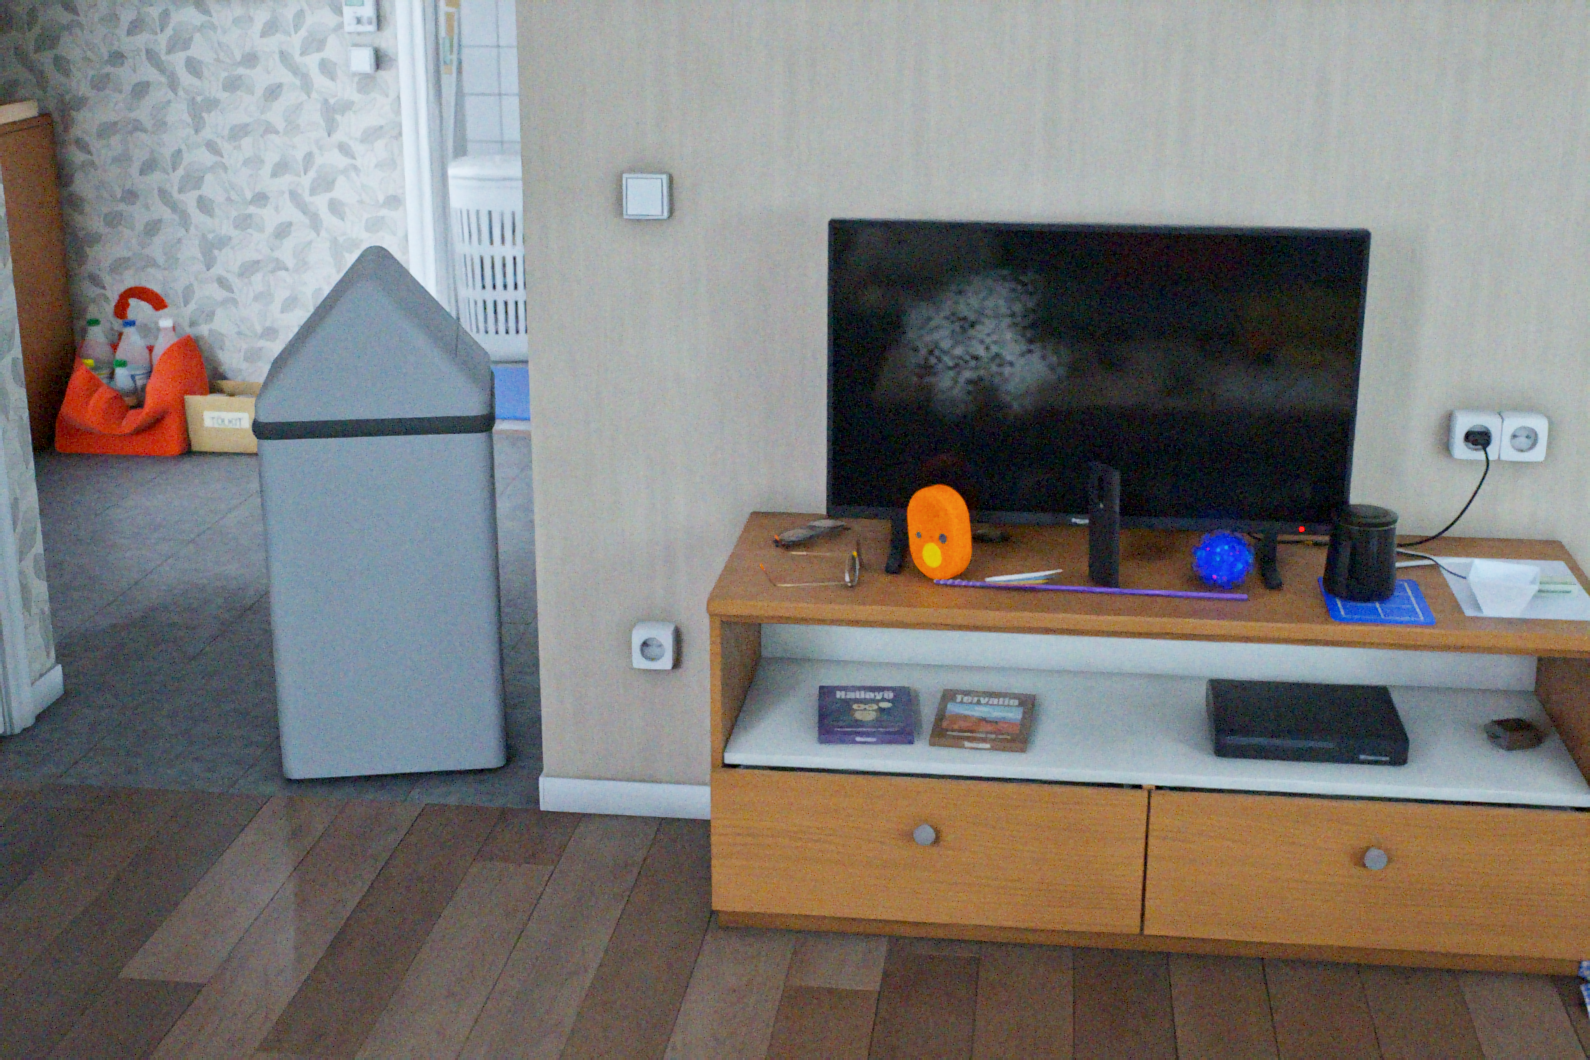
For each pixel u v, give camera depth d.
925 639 3.234
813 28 2.990
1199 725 3.009
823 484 3.188
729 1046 2.716
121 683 3.939
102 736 3.696
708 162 3.065
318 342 3.280
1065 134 2.991
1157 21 2.930
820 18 2.985
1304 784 2.823
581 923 3.036
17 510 3.699
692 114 3.047
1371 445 3.070
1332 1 2.894
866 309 2.886
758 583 2.879
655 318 3.143
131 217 5.597
